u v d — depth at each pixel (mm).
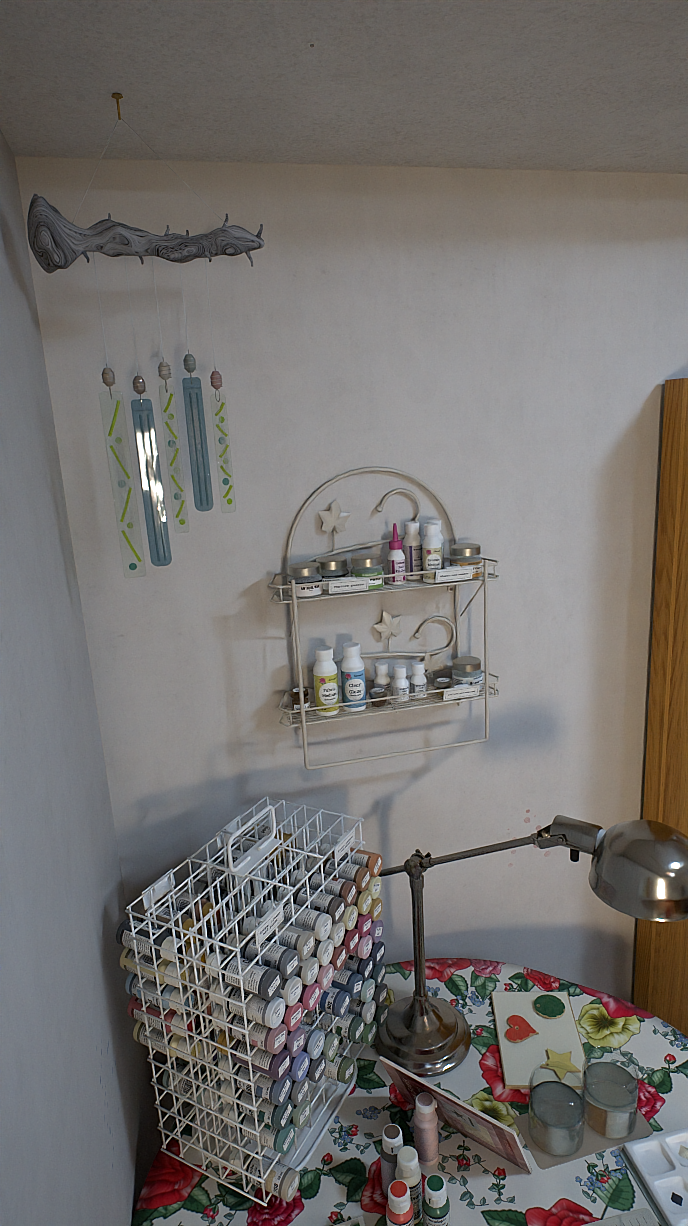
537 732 1545
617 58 881
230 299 1206
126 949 1052
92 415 1196
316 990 1027
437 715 1478
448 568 1286
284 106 966
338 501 1328
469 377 1334
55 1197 634
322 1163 1097
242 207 1179
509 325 1330
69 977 800
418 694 1329
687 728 1463
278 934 994
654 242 1361
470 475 1378
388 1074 1239
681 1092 1178
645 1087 1191
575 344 1369
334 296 1245
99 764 1256
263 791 1423
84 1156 771
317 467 1304
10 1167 520
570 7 763
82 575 1249
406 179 1230
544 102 997
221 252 961
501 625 1466
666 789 1551
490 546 1421
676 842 952
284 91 922
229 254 963
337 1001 1103
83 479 1214
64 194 1116
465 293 1298
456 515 1389
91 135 1027
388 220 1238
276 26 769
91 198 1125
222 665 1345
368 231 1234
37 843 721
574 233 1321
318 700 1310
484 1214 1016
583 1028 1310
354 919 1126
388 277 1259
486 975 1441
